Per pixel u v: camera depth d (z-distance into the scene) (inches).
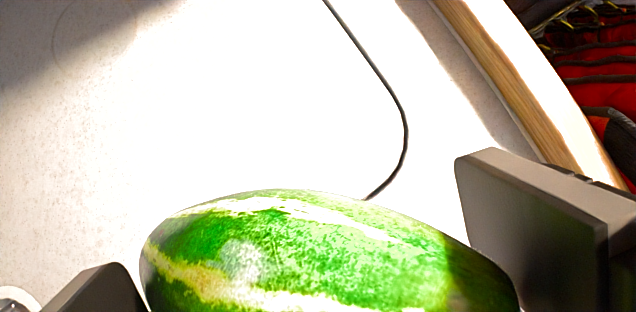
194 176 6.84
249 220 2.23
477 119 6.95
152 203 6.78
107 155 6.89
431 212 6.75
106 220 6.75
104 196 6.80
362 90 7.02
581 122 6.14
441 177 6.82
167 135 6.93
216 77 7.06
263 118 6.96
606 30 15.72
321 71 7.06
